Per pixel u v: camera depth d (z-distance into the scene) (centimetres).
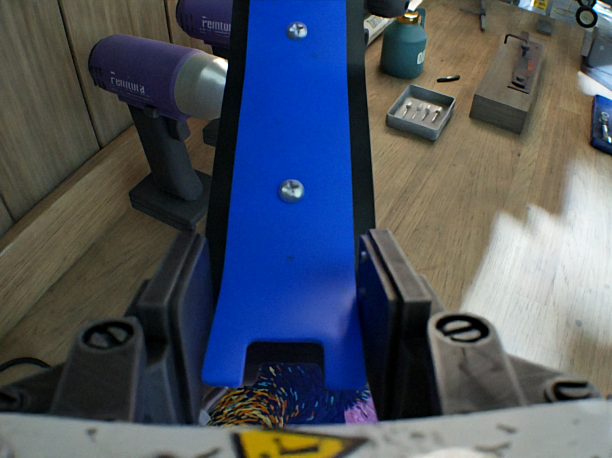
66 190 50.2
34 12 39.1
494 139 71.9
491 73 77.8
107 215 57.6
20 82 41.2
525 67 78.5
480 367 6.7
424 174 65.8
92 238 56.4
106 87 42.7
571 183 65.2
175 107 39.6
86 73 48.9
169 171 48.9
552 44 99.3
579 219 60.1
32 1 38.3
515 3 144.0
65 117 48.6
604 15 368.7
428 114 75.5
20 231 45.8
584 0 369.6
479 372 6.6
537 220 59.9
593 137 70.5
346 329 11.2
